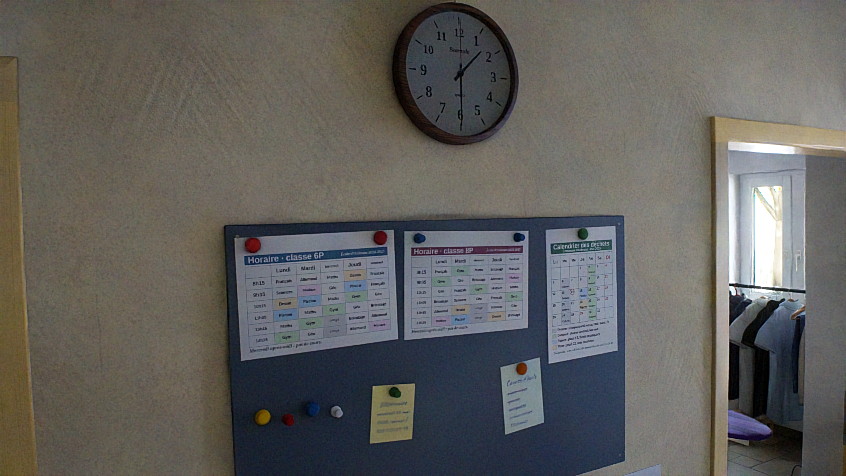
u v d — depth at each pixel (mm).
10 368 877
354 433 1138
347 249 1122
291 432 1081
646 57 1493
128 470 968
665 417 1555
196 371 1016
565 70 1373
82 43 924
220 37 1022
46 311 910
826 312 3208
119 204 956
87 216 934
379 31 1158
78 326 931
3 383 873
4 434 874
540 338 1338
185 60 996
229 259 1024
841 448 3149
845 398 2273
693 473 1615
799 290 3859
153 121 976
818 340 3251
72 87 920
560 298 1361
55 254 915
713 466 1637
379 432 1161
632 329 1490
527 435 1328
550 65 1352
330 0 1111
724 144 1620
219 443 1036
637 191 1487
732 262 5281
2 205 868
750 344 3877
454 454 1241
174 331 999
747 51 1683
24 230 894
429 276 1204
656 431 1541
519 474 1321
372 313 1149
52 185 910
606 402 1436
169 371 996
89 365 940
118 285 957
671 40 1535
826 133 1857
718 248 1616
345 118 1130
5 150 868
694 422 1610
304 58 1091
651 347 1523
